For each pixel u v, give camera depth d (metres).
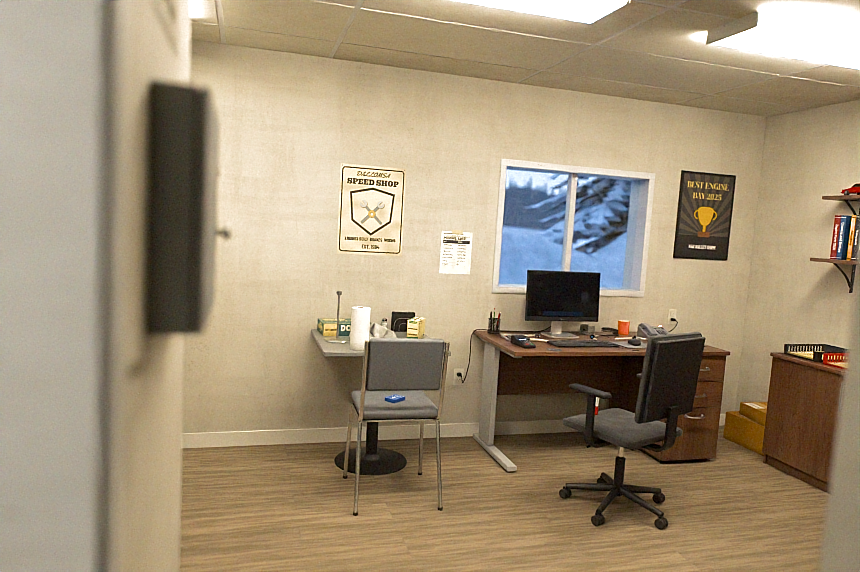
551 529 3.052
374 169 3.959
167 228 1.049
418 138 4.020
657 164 4.542
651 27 2.901
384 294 4.069
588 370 4.366
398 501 3.258
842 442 1.087
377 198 3.985
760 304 4.775
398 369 3.075
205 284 1.113
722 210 4.729
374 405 3.208
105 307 0.726
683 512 3.332
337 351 3.313
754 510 3.411
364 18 3.018
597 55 3.407
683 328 4.763
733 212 4.777
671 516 3.275
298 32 3.313
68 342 0.708
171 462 1.517
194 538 2.768
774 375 4.070
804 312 4.398
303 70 3.774
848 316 4.077
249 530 2.867
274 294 3.870
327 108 3.838
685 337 3.084
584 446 4.274
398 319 3.998
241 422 3.898
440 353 3.109
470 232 4.191
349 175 3.918
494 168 4.189
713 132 4.648
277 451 3.848
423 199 4.073
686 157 4.605
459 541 2.882
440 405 3.187
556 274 4.171
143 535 1.100
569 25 2.943
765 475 3.939
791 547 3.016
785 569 2.807
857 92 3.863
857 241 3.786
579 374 4.349
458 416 4.313
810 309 4.352
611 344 3.950
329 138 3.861
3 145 0.670
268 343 3.892
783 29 2.677
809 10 2.576
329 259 3.943
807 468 3.813
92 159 0.695
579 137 4.342
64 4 0.671
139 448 1.027
